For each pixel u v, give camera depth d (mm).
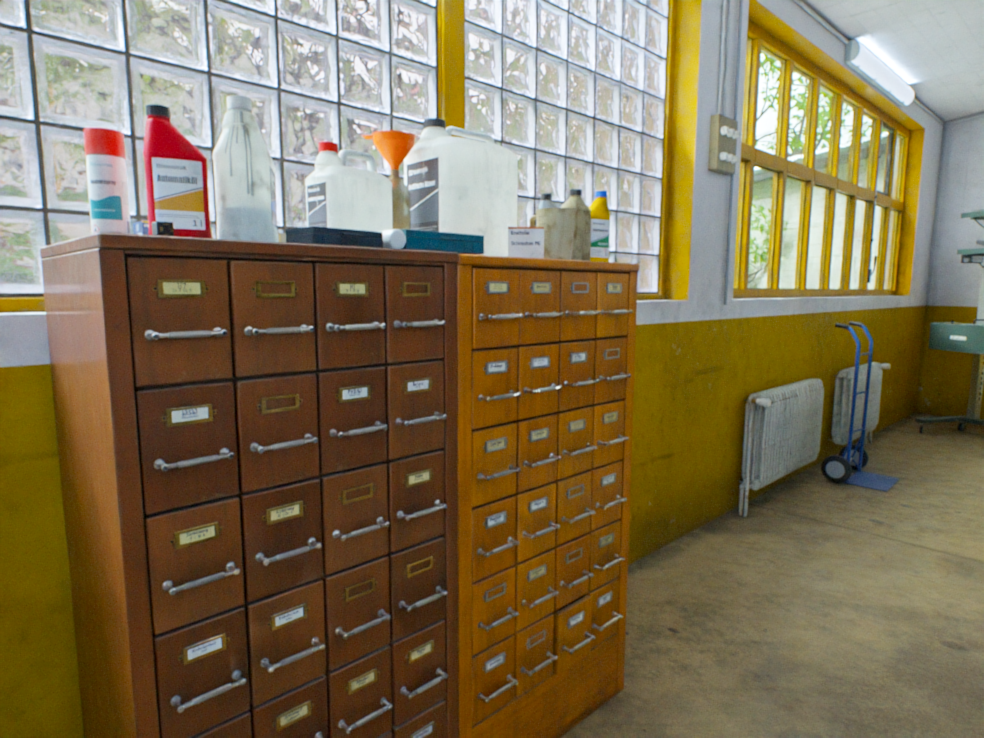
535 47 2547
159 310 1022
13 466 1348
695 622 2603
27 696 1407
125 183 1163
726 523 3707
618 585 2079
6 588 1360
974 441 5738
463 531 1551
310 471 1242
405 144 1670
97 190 1132
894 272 6504
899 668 2291
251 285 1123
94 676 1296
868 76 4804
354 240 1275
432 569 1494
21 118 1424
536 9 2529
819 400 4366
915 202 6357
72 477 1275
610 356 1919
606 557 2013
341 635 1305
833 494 4239
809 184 4654
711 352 3534
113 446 995
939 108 6223
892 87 5118
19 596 1378
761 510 3927
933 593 2858
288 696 1257
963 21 4209
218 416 1104
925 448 5479
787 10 3785
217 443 1108
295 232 1247
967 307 6555
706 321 3457
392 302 1339
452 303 1453
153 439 1034
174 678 1096
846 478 4432
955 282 6665
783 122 4260
